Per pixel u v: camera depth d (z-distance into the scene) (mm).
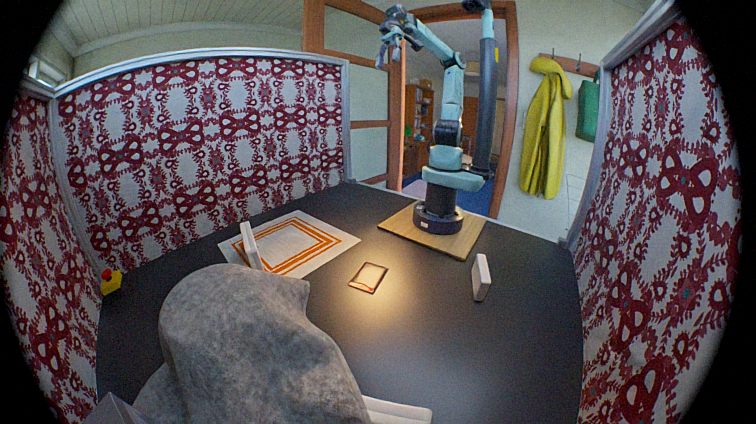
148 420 81
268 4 1116
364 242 600
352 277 471
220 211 644
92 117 205
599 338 191
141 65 265
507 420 169
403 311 382
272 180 782
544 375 213
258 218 735
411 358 291
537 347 265
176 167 481
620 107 236
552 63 699
